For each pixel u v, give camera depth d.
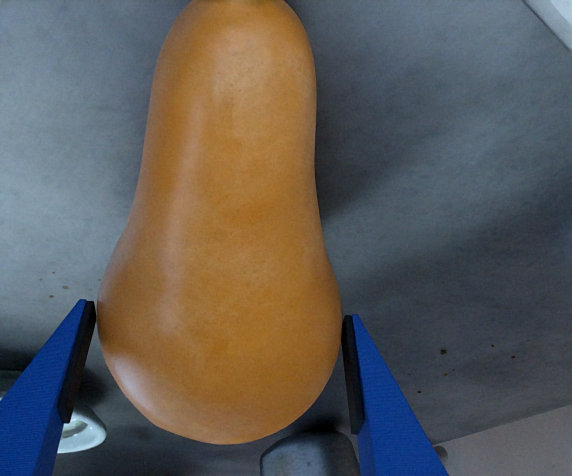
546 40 0.126
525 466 0.461
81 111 0.141
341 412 0.343
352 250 0.196
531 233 0.190
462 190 0.170
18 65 0.128
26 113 0.141
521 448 0.470
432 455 0.127
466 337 0.258
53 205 0.171
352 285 0.216
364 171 0.162
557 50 0.128
